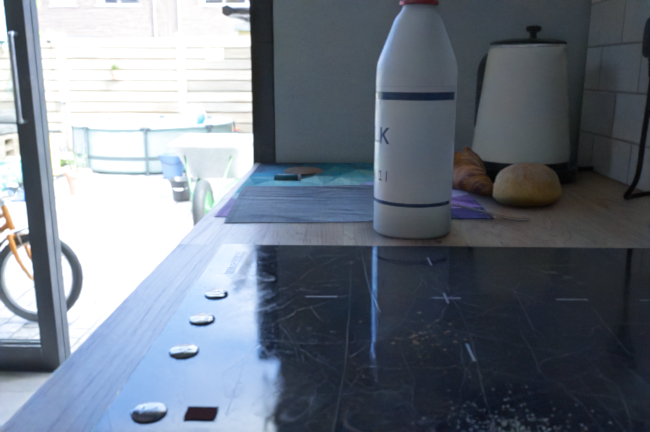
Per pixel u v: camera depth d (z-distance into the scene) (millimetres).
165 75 8338
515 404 321
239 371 356
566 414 311
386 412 313
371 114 1184
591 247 630
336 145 1199
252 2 1152
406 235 654
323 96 1179
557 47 931
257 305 456
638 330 412
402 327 417
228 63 8276
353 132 1192
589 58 1133
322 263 556
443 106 629
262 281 508
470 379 347
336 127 1191
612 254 584
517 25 1140
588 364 365
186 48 8269
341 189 922
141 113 8460
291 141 1200
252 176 1046
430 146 633
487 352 380
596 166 1098
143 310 463
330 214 761
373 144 1196
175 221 4642
